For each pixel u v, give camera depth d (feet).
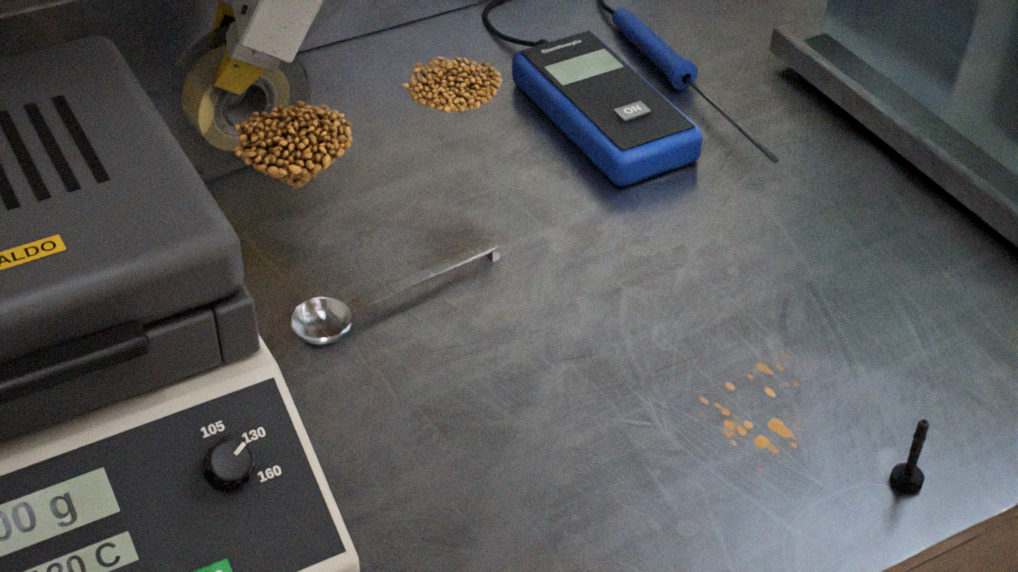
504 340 2.759
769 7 3.678
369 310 2.819
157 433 2.204
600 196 3.093
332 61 3.479
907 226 3.023
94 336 2.086
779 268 2.920
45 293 2.037
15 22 3.091
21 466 2.138
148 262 2.091
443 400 2.639
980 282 2.892
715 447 2.558
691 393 2.656
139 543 2.144
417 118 3.304
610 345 2.750
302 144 2.766
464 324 2.791
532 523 2.428
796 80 3.430
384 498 2.466
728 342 2.758
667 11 3.661
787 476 2.508
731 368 2.706
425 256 2.941
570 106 3.190
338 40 3.535
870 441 2.570
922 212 3.058
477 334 2.770
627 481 2.498
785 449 2.555
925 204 3.079
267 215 3.037
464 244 2.971
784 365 2.712
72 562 2.110
